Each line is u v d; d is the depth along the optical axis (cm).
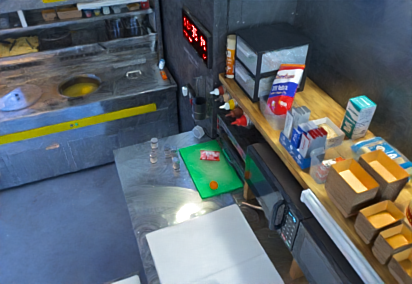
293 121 181.7
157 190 244.4
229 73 240.2
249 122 219.8
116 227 328.0
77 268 297.2
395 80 175.3
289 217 173.4
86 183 368.9
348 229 150.5
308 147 172.7
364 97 187.9
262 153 198.1
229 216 226.0
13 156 335.3
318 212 158.7
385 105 185.2
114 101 331.3
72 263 300.6
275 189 181.0
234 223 222.0
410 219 144.0
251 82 216.3
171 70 365.9
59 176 376.4
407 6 159.2
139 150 275.0
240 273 196.8
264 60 219.0
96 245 313.7
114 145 371.1
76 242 316.0
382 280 133.9
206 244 210.6
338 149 188.4
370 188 147.8
